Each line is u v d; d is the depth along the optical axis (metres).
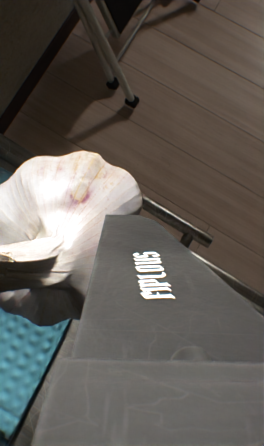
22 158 0.283
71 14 1.200
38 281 0.105
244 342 0.062
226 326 0.066
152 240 0.099
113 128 1.193
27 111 1.204
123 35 1.251
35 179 0.120
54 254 0.109
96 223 0.121
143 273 0.083
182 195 1.154
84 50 1.241
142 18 1.185
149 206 0.352
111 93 1.214
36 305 0.122
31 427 0.250
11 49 1.027
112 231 0.105
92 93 1.214
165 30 1.254
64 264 0.112
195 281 0.080
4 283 0.095
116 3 0.941
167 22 1.259
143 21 1.260
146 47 1.243
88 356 0.058
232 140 1.185
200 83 1.220
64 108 1.205
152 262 0.087
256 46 1.243
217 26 1.256
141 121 1.197
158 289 0.076
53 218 0.117
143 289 0.076
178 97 1.211
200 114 1.201
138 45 1.244
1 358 0.251
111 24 0.960
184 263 0.087
